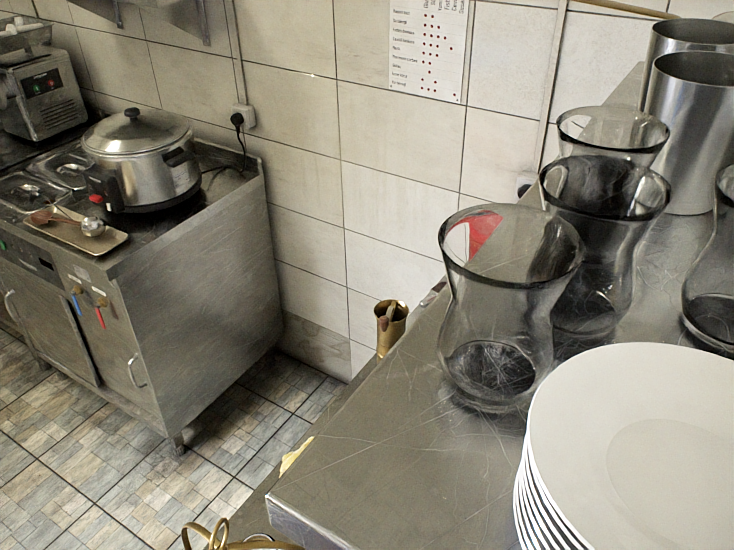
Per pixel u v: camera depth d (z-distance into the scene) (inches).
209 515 79.31
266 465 85.21
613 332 13.13
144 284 69.07
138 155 66.78
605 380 9.25
